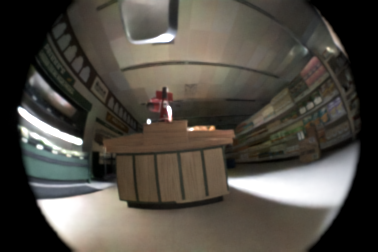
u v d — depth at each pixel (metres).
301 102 1.343
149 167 0.942
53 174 0.440
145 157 0.971
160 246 0.300
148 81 3.796
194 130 1.049
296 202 0.348
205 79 4.149
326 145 0.677
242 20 1.630
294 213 0.259
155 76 3.619
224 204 0.844
